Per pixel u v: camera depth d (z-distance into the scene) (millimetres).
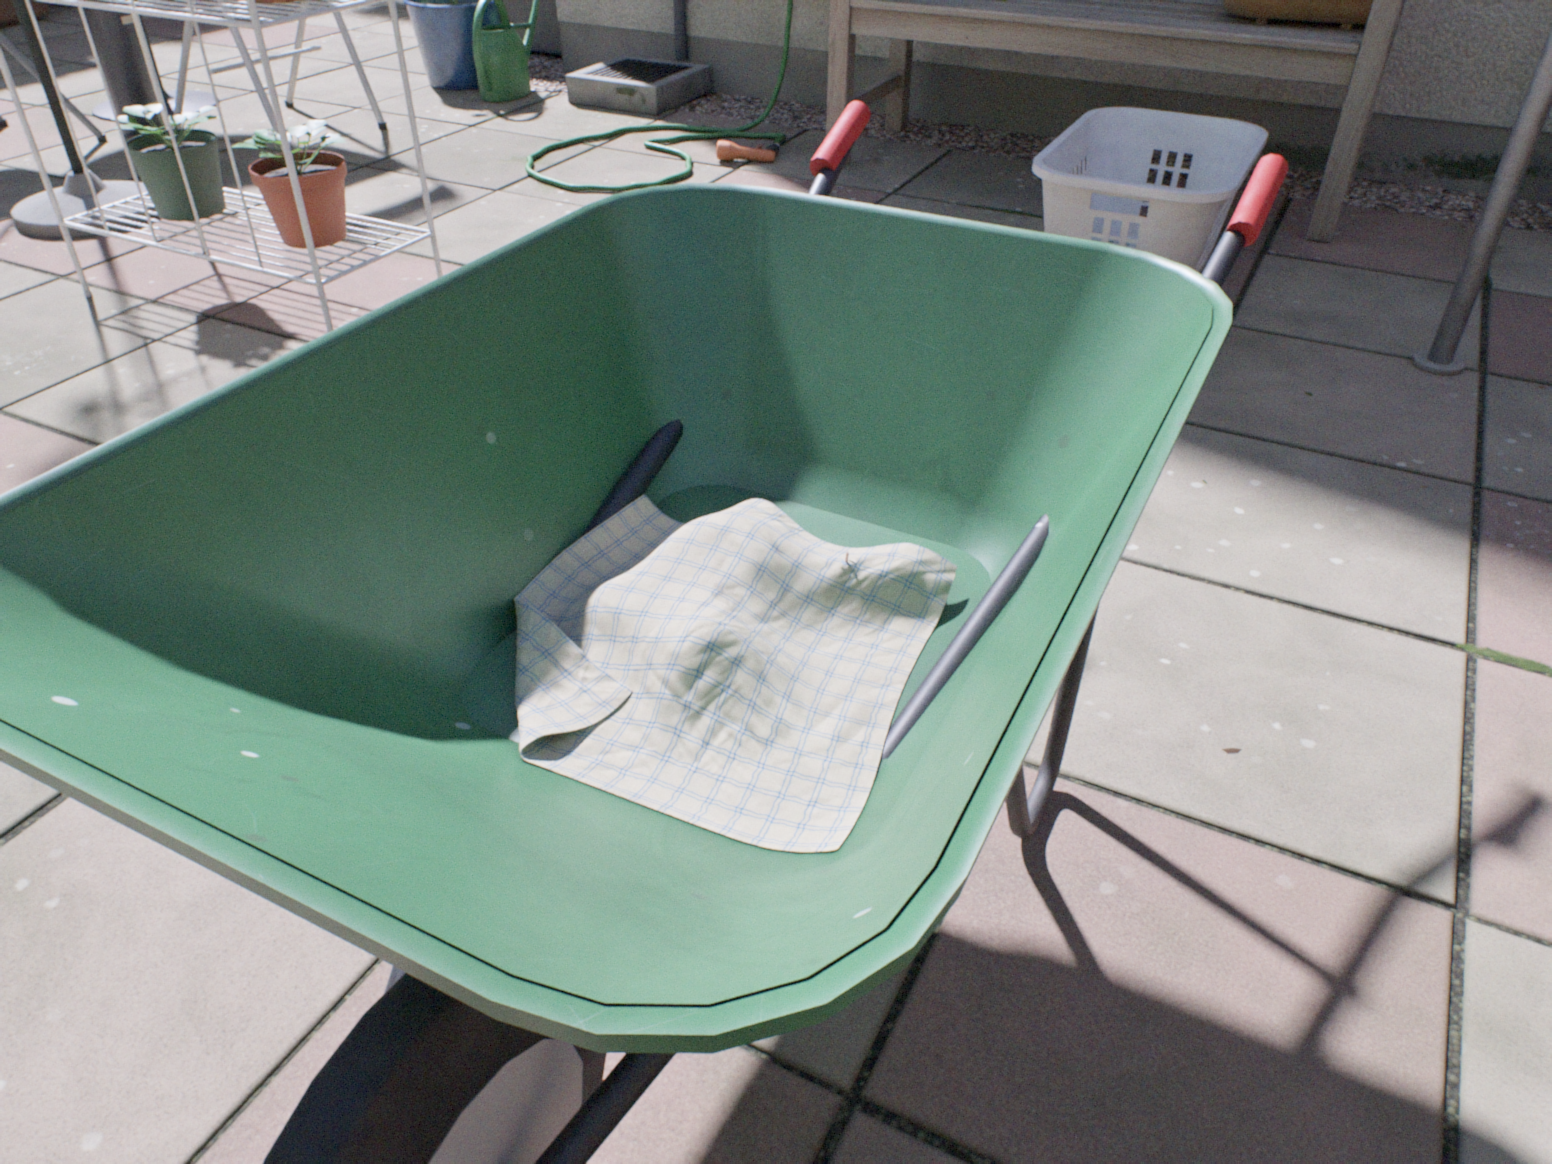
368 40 4449
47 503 681
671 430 1141
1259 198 1257
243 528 781
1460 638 1479
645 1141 944
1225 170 2529
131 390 2037
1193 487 1780
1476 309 2347
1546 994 1059
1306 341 2217
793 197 1127
